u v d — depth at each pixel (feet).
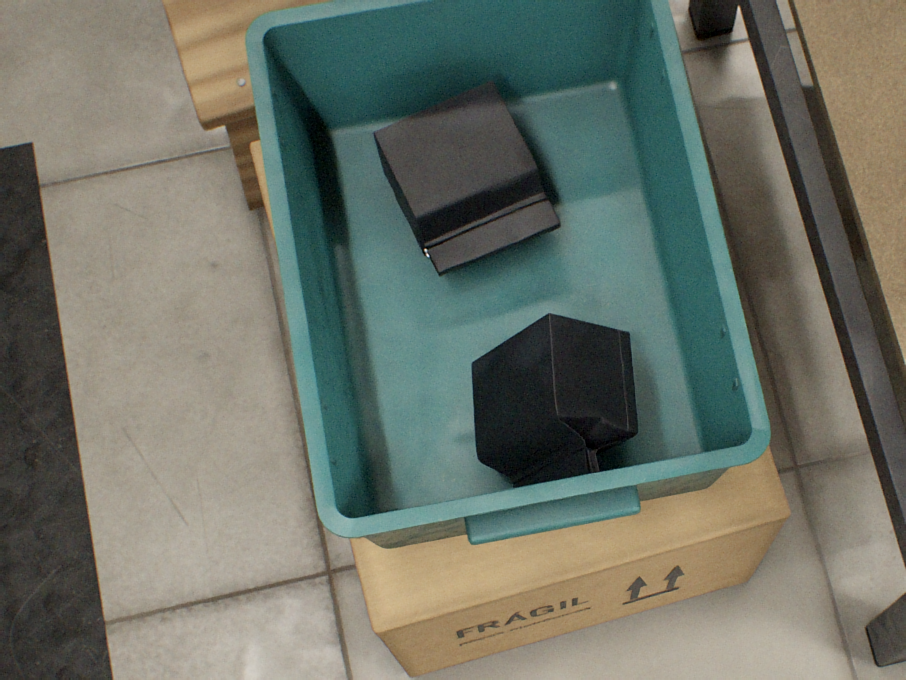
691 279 3.753
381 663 4.642
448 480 3.875
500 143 3.861
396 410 3.925
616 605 4.430
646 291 4.016
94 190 5.067
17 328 4.923
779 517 3.867
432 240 3.895
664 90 3.712
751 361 3.458
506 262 4.037
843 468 4.814
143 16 5.245
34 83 5.175
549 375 3.525
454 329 3.985
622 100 4.163
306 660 4.645
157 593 4.700
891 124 4.316
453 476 3.877
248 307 4.956
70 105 5.152
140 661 4.643
